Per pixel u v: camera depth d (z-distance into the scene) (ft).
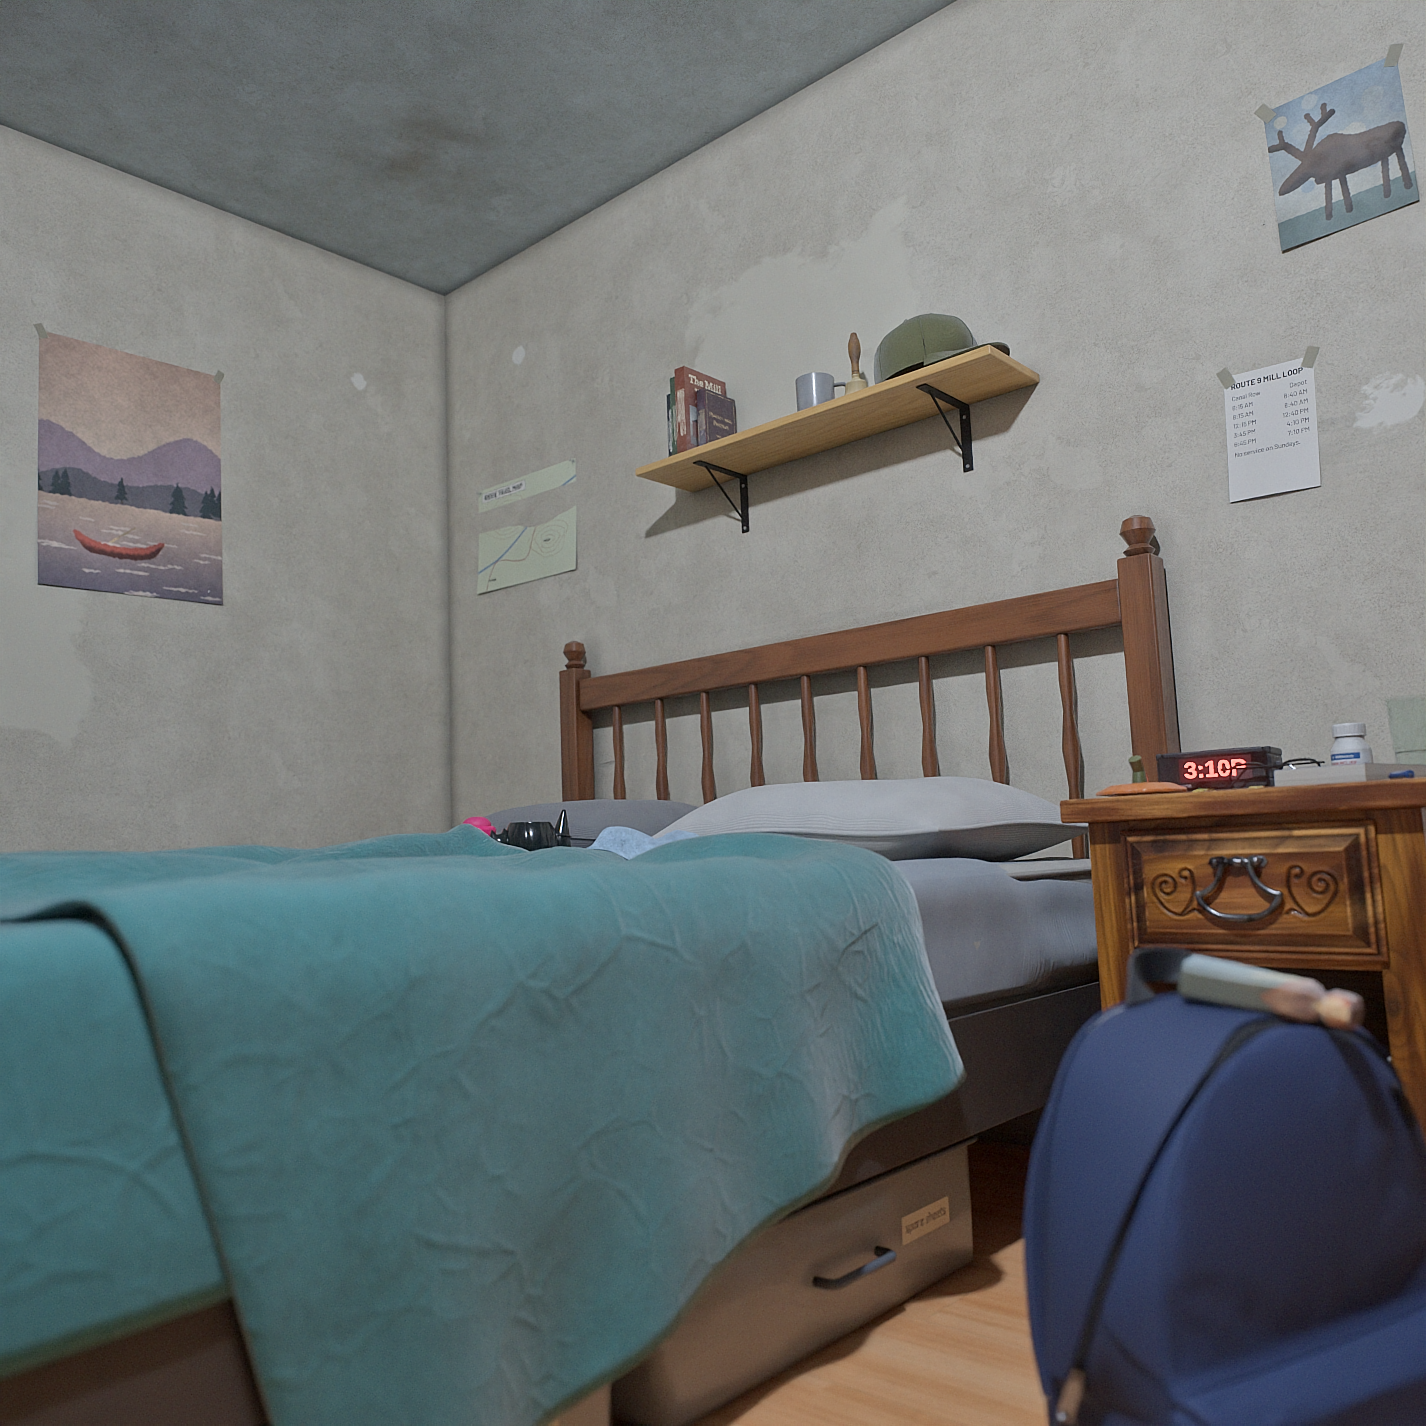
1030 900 5.480
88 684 8.769
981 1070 4.915
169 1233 2.425
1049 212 7.293
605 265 10.062
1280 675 6.224
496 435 10.944
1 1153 2.236
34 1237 2.246
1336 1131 2.708
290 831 9.836
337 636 10.361
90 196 9.169
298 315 10.416
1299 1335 2.590
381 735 10.584
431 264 11.025
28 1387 2.228
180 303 9.619
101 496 8.983
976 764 7.394
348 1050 2.750
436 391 11.454
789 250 8.690
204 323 9.754
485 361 11.131
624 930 3.452
